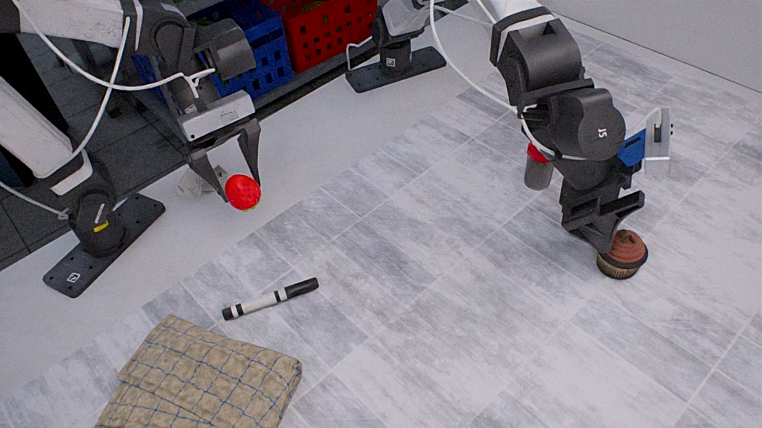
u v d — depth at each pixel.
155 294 0.820
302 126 1.056
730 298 0.753
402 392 0.695
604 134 0.586
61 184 0.753
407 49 1.098
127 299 0.817
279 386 0.668
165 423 0.658
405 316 0.767
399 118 1.054
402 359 0.725
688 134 0.974
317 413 0.684
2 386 0.736
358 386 0.704
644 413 0.658
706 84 1.063
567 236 0.841
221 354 0.703
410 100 1.088
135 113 2.334
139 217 0.911
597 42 1.180
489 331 0.744
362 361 0.727
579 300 0.766
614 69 1.113
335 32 2.223
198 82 0.754
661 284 0.775
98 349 0.763
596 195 0.675
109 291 0.829
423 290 0.794
